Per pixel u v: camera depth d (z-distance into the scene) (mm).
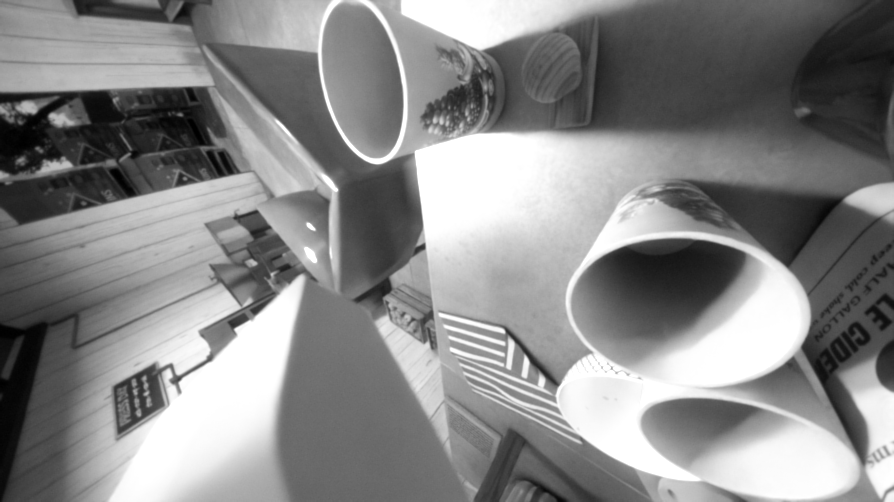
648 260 183
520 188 230
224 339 1553
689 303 132
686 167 151
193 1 1629
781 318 76
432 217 326
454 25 189
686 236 75
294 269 2822
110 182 2694
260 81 585
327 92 144
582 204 203
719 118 131
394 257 1044
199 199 2710
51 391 1474
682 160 150
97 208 2065
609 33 140
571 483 493
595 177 187
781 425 113
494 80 176
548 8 151
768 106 117
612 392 278
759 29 105
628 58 141
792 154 119
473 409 603
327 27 119
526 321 319
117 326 2017
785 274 64
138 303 2278
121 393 1503
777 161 124
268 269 2191
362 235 713
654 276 166
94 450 1221
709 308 119
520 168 220
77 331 1938
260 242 2371
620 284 161
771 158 125
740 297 103
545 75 114
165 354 1806
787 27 100
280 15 1324
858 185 109
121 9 1715
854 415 78
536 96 126
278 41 1456
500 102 193
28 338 1787
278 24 1375
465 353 454
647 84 142
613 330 132
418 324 1863
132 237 2334
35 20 1480
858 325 86
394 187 651
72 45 1646
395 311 1937
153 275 2569
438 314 455
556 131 187
